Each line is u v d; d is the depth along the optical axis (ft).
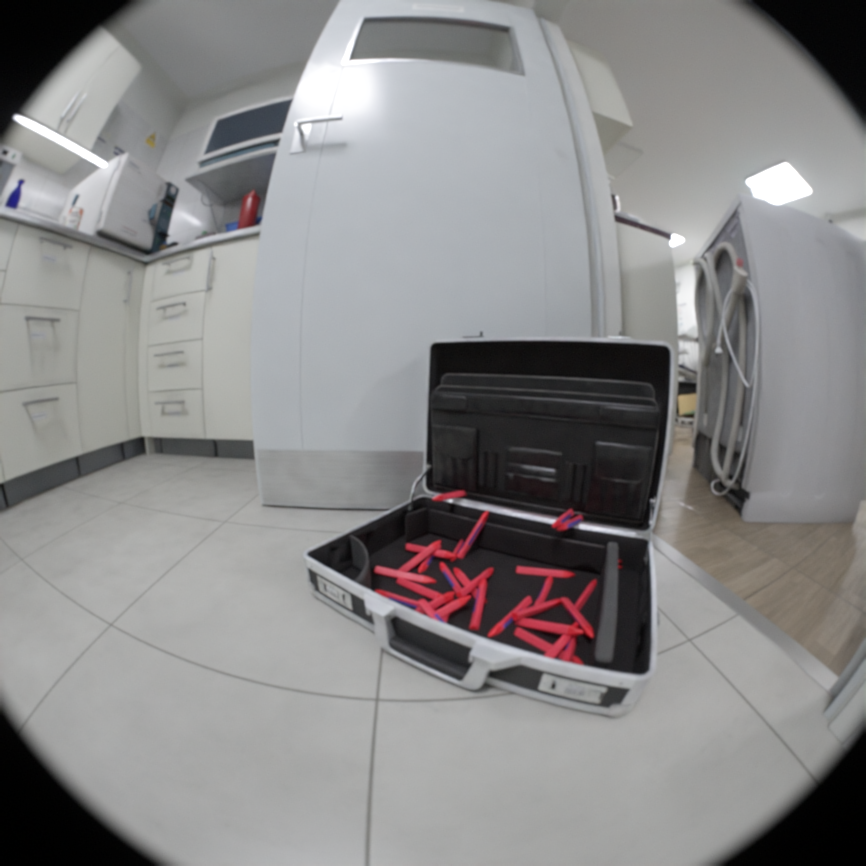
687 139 4.610
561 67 2.043
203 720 0.546
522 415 1.799
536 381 1.805
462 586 1.522
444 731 0.712
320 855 0.202
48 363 1.607
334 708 0.768
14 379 1.101
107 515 1.670
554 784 0.465
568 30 2.466
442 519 2.036
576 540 1.693
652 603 0.959
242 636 1.017
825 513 1.370
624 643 1.001
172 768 0.295
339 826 0.321
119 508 1.843
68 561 0.958
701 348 3.076
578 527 1.690
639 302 2.917
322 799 0.404
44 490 1.611
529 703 0.808
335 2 1.849
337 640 1.114
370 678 0.930
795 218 1.183
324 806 0.381
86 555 1.107
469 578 1.593
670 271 2.883
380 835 0.312
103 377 2.583
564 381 1.720
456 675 0.887
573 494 1.728
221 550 1.655
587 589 1.385
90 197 1.731
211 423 3.477
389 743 0.653
